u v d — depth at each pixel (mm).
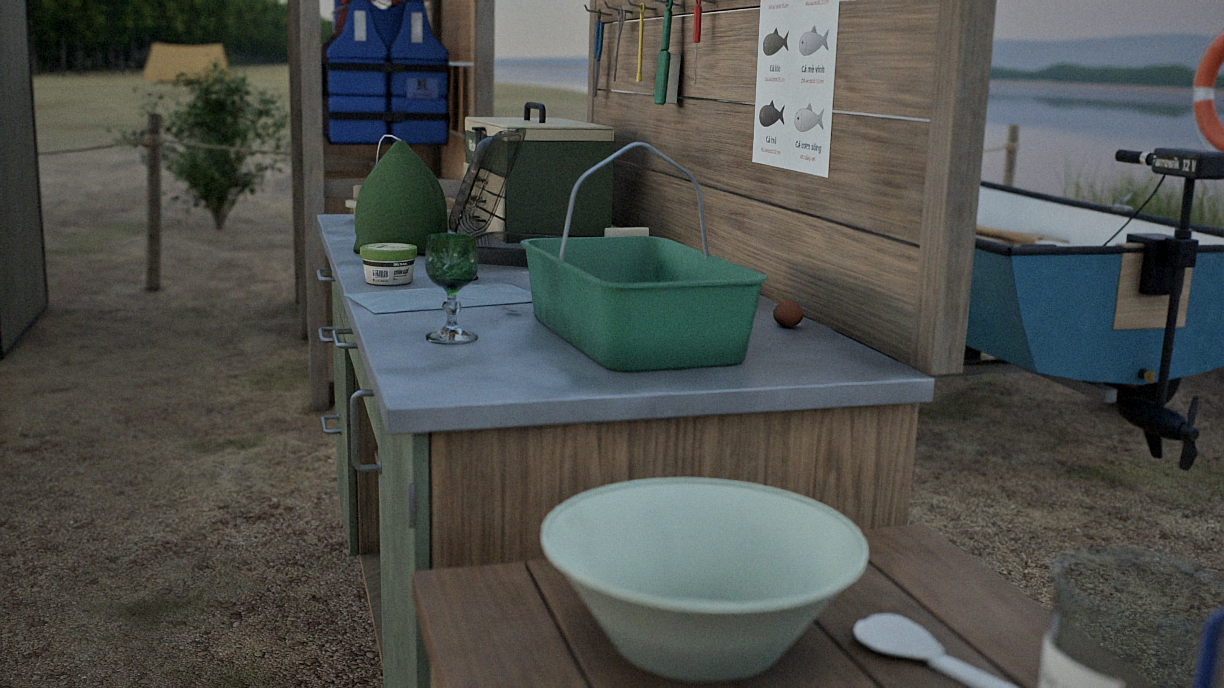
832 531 1104
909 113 1498
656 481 1194
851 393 1433
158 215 6055
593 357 1491
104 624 2508
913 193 1497
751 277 1511
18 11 5172
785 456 1463
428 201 2275
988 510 3342
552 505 1388
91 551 2879
